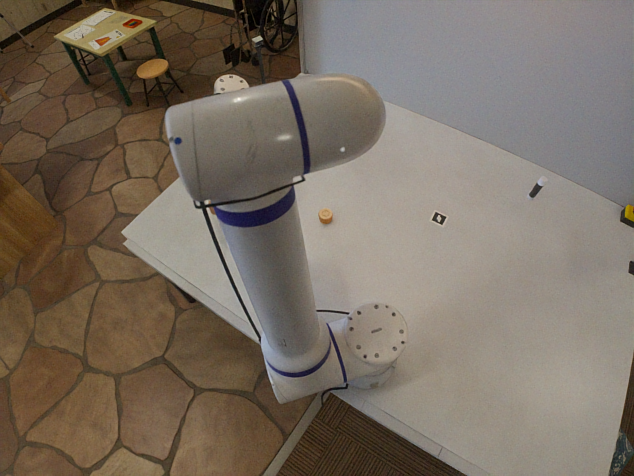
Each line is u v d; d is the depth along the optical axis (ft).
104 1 14.192
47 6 13.020
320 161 1.328
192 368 5.663
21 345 5.754
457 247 4.120
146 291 6.404
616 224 4.318
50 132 9.000
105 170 8.109
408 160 4.881
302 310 1.975
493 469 2.865
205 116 1.152
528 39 3.696
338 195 4.536
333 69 5.695
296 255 1.687
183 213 4.387
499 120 4.727
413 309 3.708
